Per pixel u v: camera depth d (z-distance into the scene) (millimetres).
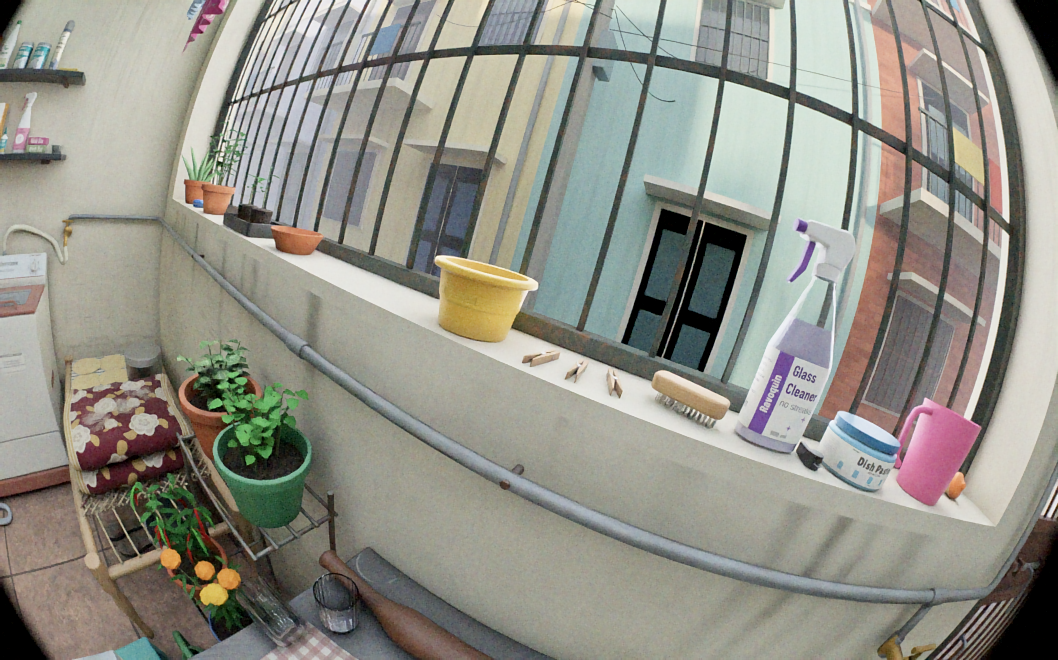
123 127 740
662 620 320
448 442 383
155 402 710
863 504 220
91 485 375
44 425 396
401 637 336
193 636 432
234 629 354
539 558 386
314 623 332
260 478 400
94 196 718
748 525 281
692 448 306
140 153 884
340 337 497
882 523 204
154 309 1195
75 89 390
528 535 389
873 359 328
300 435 498
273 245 652
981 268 210
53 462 409
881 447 223
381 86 644
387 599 399
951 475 165
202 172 974
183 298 928
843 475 250
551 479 371
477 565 428
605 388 388
